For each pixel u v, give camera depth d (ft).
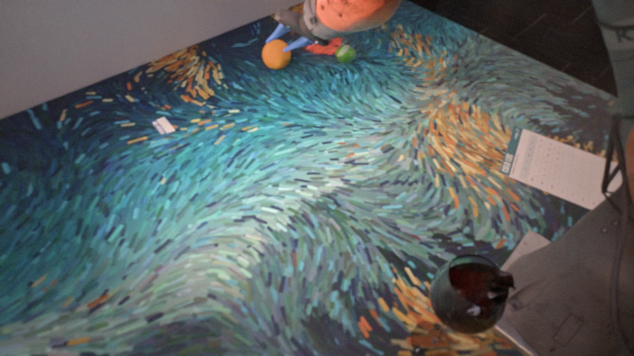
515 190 3.424
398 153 3.579
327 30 2.717
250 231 2.909
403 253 2.914
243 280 2.661
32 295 2.472
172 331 2.410
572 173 3.620
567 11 11.629
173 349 2.346
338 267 2.790
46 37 3.298
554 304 2.368
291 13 2.936
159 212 2.940
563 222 3.248
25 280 2.527
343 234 2.969
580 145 3.888
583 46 10.386
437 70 4.493
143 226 2.852
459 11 11.018
